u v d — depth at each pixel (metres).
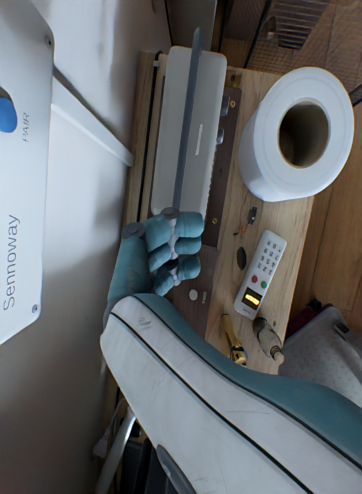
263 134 0.306
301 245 0.420
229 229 0.430
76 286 0.298
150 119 0.415
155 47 0.525
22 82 0.127
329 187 0.881
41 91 0.142
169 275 0.148
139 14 0.388
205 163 0.290
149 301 0.072
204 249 0.403
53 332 0.257
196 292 0.411
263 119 0.304
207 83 0.278
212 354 0.062
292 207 0.413
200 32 0.240
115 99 0.338
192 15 0.631
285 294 0.434
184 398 0.054
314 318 0.806
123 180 0.428
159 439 0.057
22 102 0.128
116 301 0.084
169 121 0.288
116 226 0.426
